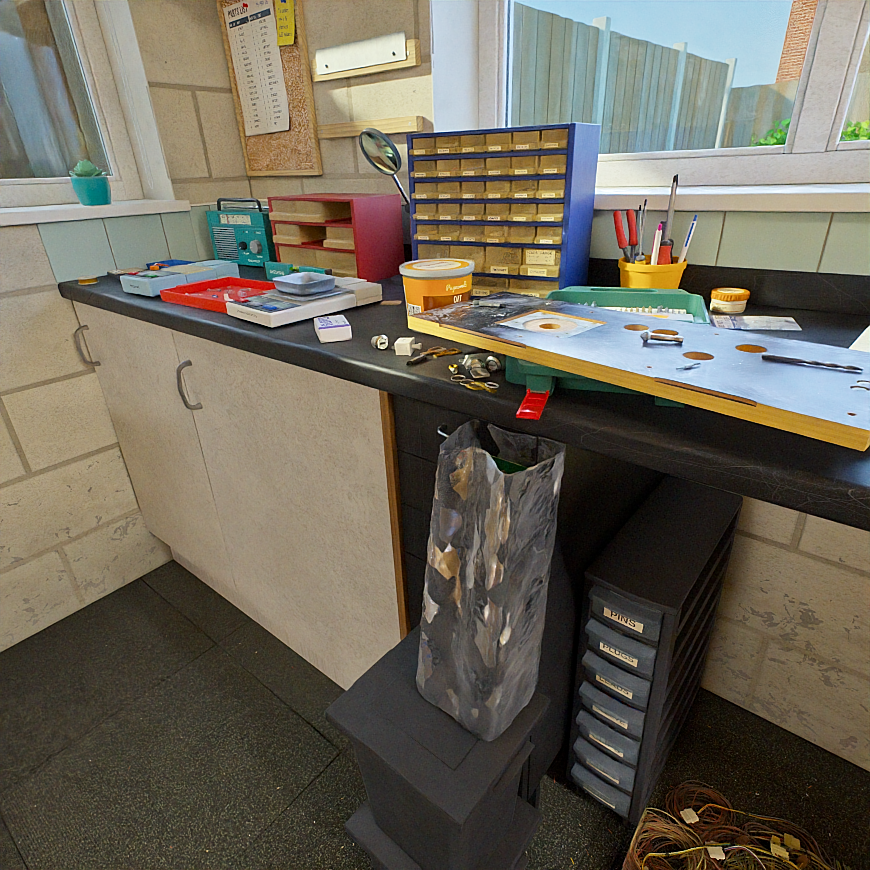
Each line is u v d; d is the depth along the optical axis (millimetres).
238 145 1678
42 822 1133
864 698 1112
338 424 901
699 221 982
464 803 641
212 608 1645
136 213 1488
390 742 710
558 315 765
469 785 658
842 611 1078
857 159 961
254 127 1609
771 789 1134
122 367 1395
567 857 1036
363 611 1071
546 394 634
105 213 1433
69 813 1145
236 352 1022
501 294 877
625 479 956
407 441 808
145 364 1300
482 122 1360
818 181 1002
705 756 1197
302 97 1456
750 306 965
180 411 1273
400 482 853
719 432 545
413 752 697
